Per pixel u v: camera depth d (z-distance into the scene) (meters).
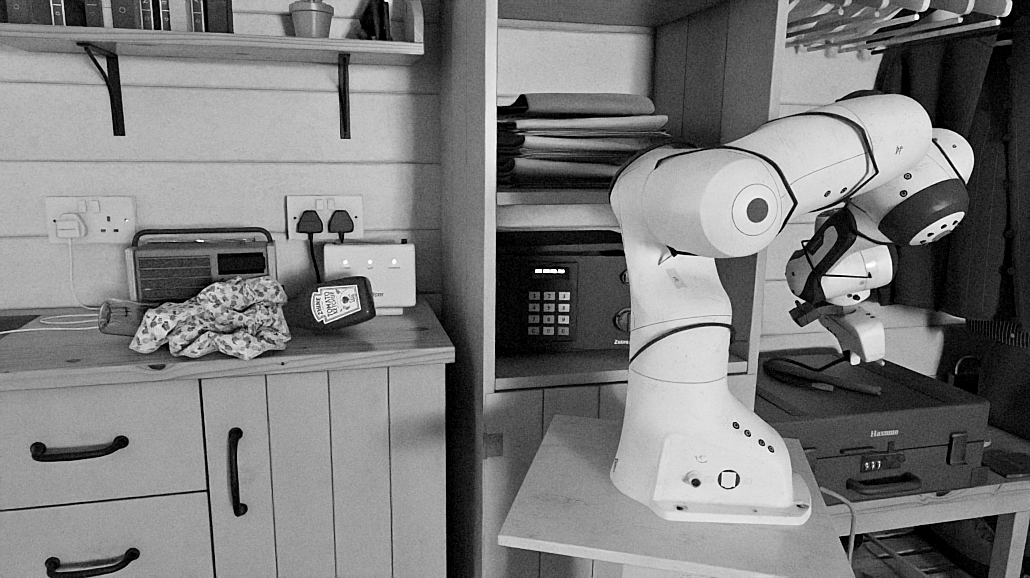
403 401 1.135
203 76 1.340
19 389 0.984
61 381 0.994
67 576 1.019
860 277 1.190
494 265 1.084
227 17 1.212
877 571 1.637
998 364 1.700
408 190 1.474
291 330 1.211
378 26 1.278
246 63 1.354
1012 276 1.503
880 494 1.292
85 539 1.058
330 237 1.423
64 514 1.043
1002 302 1.520
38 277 1.340
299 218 1.401
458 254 1.299
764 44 1.152
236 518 1.107
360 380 1.112
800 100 1.652
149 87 1.324
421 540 1.191
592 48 1.510
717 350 0.750
